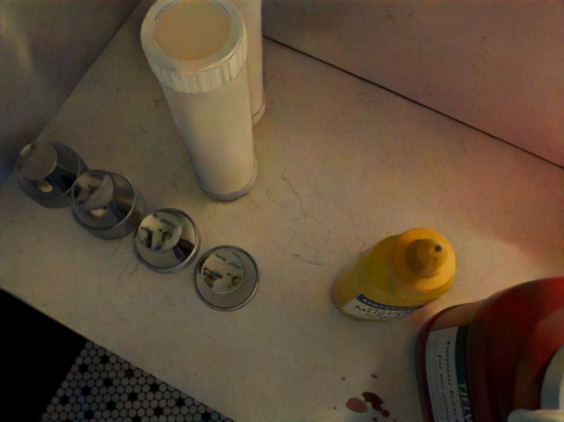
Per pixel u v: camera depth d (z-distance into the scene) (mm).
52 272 456
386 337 443
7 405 1250
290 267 463
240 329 443
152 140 504
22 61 434
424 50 450
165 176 491
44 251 463
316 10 471
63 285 453
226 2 280
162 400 1269
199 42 273
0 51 405
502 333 279
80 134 505
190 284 456
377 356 437
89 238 468
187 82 275
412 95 518
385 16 435
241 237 472
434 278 287
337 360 436
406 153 505
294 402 423
